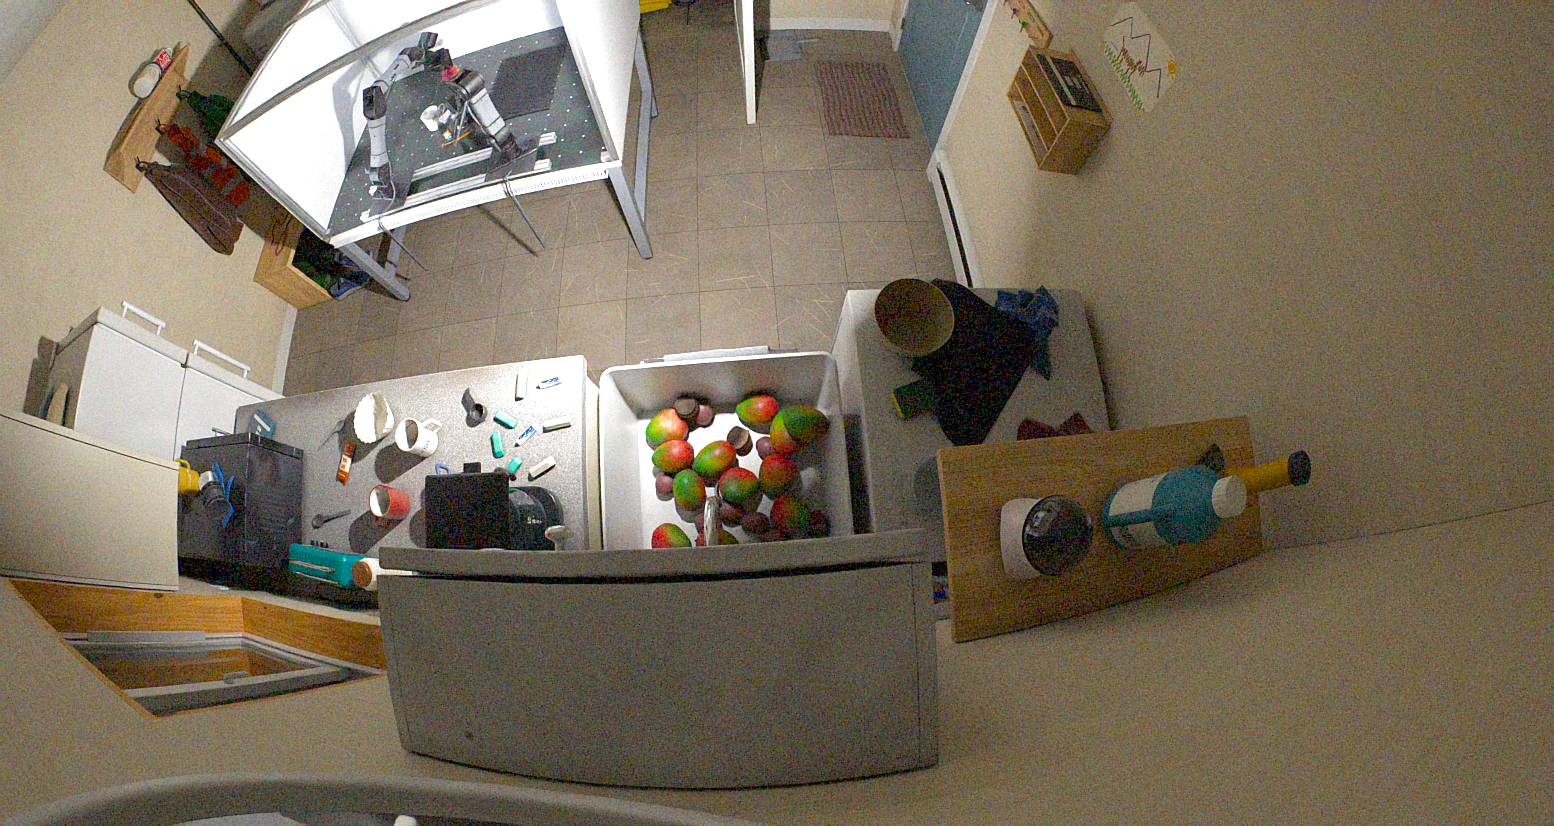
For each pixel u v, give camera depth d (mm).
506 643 298
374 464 1233
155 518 604
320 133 1463
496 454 1232
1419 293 309
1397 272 348
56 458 304
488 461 1239
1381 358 412
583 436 1271
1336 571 370
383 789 143
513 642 298
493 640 298
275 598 973
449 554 310
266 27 1170
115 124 632
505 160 1615
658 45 2709
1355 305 457
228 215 1494
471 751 279
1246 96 579
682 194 2437
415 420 1164
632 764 282
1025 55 1184
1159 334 1070
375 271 2000
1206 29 602
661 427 1542
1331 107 382
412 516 1205
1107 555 697
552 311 2305
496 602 303
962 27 1786
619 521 1365
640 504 1573
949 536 708
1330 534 534
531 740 283
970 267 2155
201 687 403
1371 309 421
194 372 1053
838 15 2627
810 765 283
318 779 125
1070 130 1117
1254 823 100
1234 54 560
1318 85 390
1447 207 214
